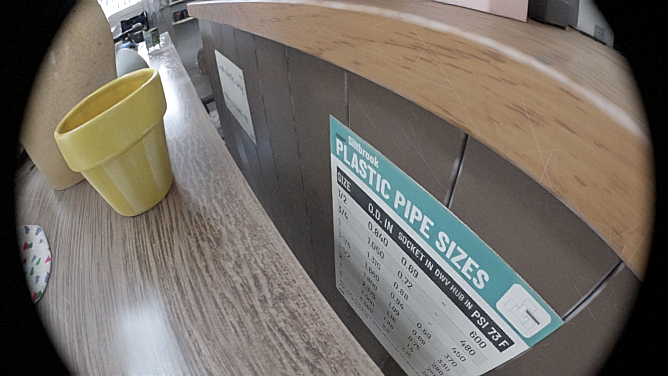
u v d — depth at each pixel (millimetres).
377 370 121
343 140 224
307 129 281
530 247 112
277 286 159
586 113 52
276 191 507
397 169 182
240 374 120
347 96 200
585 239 82
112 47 232
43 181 253
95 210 207
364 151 207
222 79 558
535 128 70
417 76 104
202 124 301
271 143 413
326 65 203
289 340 135
